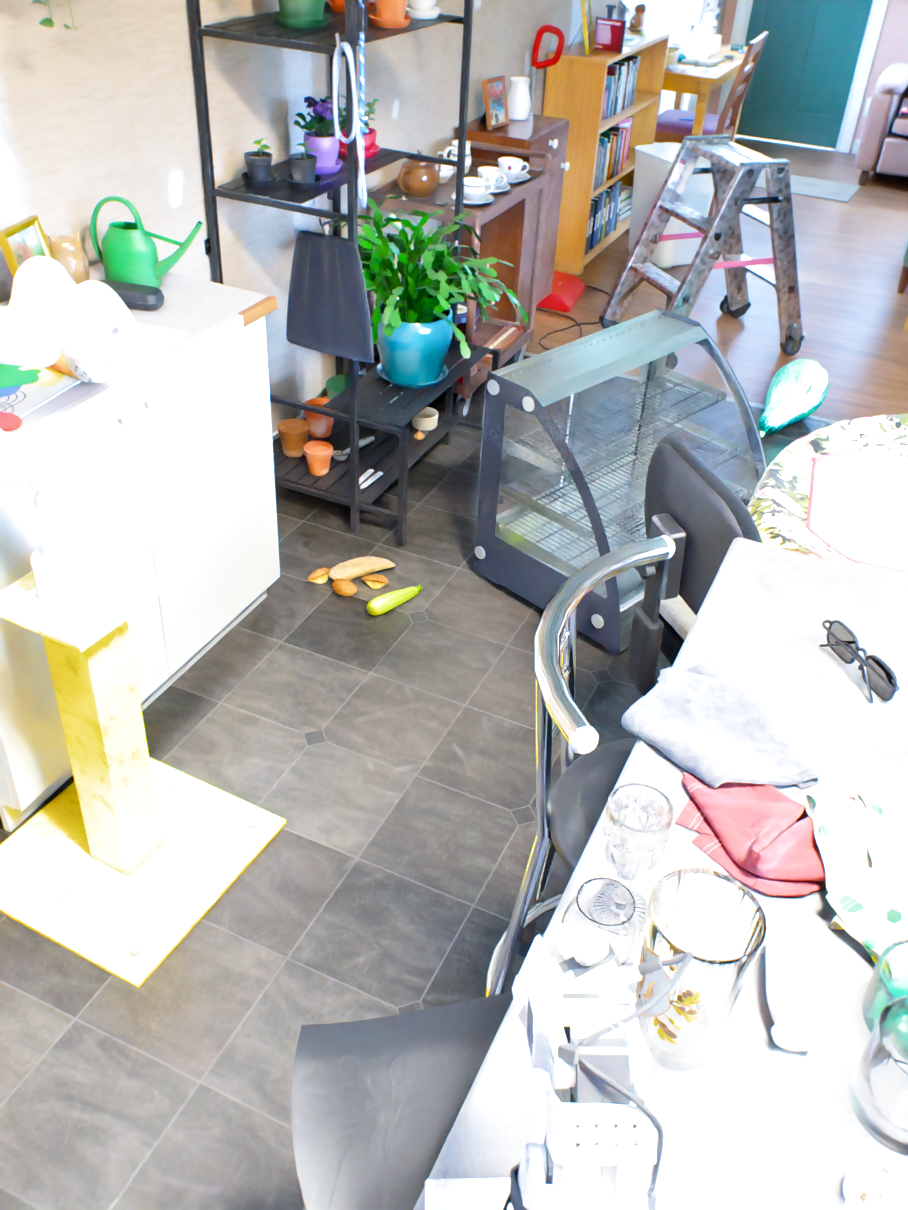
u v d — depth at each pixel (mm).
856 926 981
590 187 4905
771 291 5133
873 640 1371
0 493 1846
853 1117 855
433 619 2879
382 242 2987
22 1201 1639
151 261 2376
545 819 1478
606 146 4993
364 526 3243
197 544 2447
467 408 3851
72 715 1914
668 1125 842
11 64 2176
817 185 6742
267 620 2839
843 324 4821
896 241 5876
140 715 1983
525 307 4433
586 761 1564
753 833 1069
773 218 4126
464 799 2350
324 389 3734
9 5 2135
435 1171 806
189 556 2431
